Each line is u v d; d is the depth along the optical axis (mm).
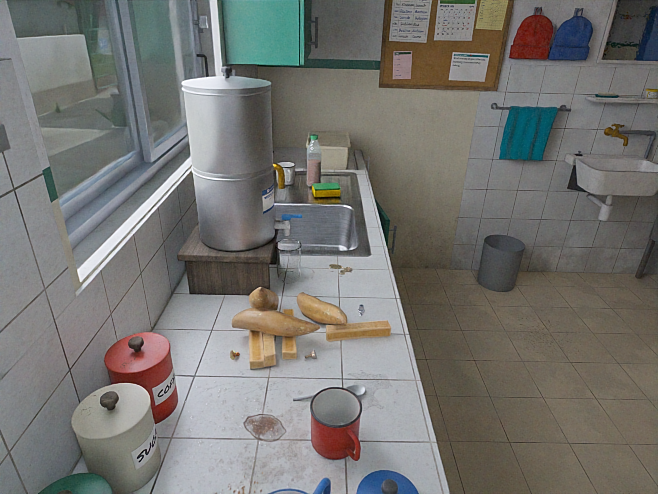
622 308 2773
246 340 1011
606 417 1995
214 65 1713
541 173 2832
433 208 2950
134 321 944
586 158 2677
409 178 2856
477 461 1777
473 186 2871
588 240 3047
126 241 897
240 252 1111
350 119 2688
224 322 1068
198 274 1143
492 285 2897
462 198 2908
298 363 949
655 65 2554
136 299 951
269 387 885
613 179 2474
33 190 606
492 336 2490
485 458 1790
